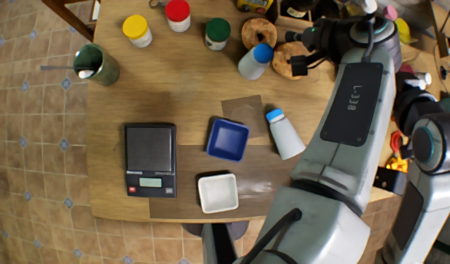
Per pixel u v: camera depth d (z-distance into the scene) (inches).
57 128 47.97
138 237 51.04
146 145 16.36
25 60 45.97
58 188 47.90
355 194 4.75
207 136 18.02
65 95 48.31
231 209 18.31
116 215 16.95
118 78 16.99
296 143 16.47
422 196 6.47
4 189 44.67
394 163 19.66
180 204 17.72
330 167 5.42
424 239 6.60
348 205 4.87
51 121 47.68
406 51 21.47
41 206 46.89
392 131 20.88
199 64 17.90
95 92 16.71
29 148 46.52
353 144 5.65
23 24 45.32
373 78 6.39
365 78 6.65
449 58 14.35
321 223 4.51
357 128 5.86
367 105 6.04
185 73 17.75
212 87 18.05
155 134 16.46
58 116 48.01
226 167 18.23
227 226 42.00
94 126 16.72
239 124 17.56
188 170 17.81
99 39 16.68
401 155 9.88
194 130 17.87
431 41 22.65
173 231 52.28
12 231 44.69
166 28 17.50
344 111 6.57
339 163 5.64
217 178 17.57
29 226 45.96
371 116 5.73
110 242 49.88
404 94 8.20
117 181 17.00
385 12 15.04
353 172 5.16
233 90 18.29
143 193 16.76
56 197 47.75
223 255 30.16
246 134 17.75
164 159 16.55
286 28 18.96
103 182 16.82
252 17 18.51
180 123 17.72
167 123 17.58
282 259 4.48
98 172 16.76
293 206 5.58
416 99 7.53
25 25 45.47
